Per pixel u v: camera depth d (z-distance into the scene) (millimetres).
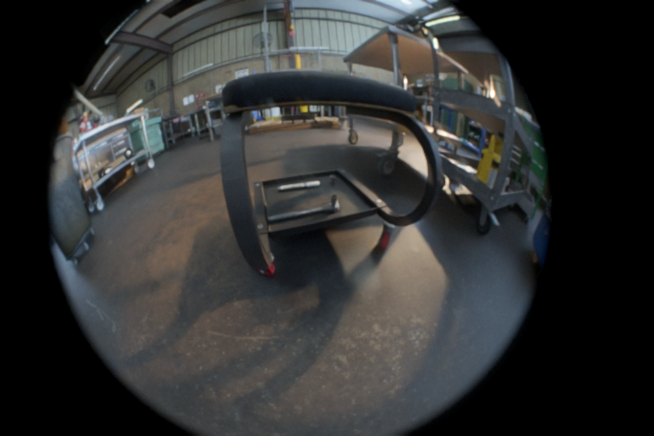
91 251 324
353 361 190
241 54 3811
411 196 644
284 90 172
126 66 1786
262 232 361
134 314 204
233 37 3297
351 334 242
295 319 283
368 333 236
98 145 912
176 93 4063
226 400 107
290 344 235
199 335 227
